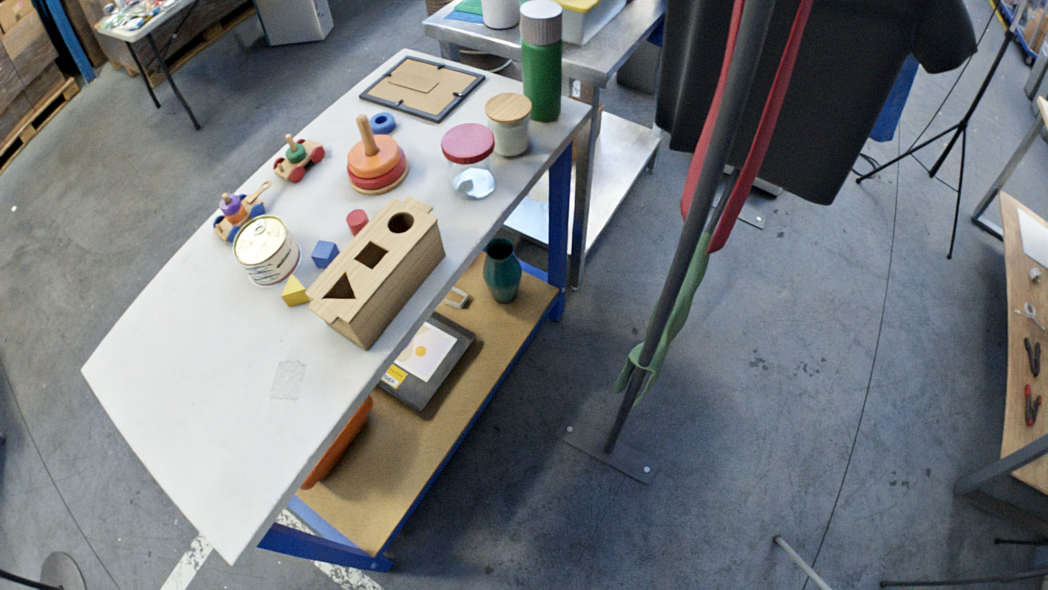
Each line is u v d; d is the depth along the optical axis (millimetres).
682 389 1582
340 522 1165
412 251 738
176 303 795
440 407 1344
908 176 2117
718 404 1547
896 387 1529
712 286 1792
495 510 1390
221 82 2690
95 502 1314
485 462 1471
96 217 2111
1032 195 2079
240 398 698
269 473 635
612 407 1558
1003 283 1748
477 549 1326
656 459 1460
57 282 1879
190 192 2154
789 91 923
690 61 978
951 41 622
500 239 1382
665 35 1011
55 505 1275
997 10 3857
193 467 632
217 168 2235
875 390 1531
